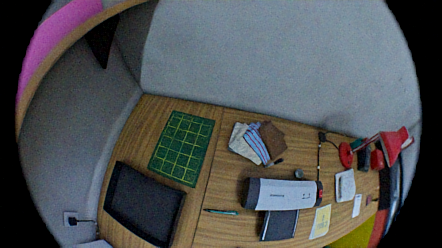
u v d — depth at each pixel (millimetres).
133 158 426
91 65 250
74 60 165
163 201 347
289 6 167
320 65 268
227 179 407
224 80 443
